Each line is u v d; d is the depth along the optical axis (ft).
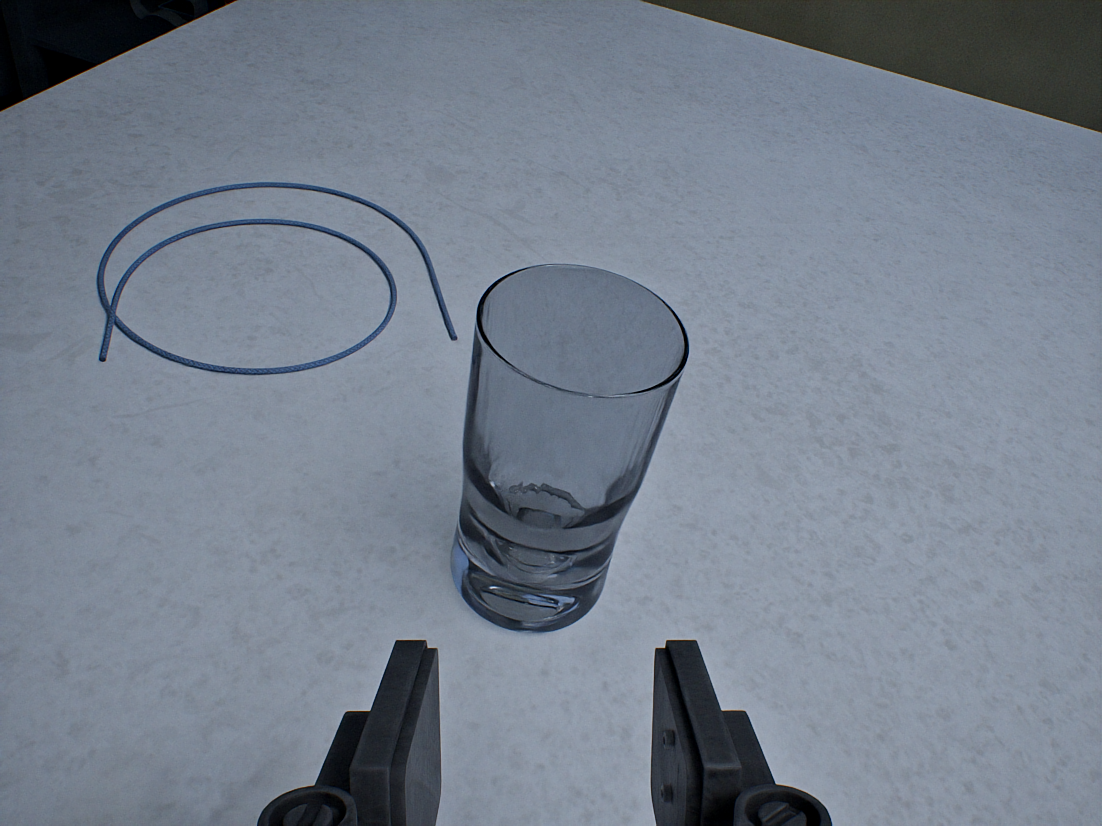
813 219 1.912
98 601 0.968
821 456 1.348
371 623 1.006
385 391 1.290
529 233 1.674
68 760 0.841
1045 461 1.432
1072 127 2.634
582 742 0.944
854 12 6.418
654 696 0.511
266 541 1.063
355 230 1.583
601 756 0.936
